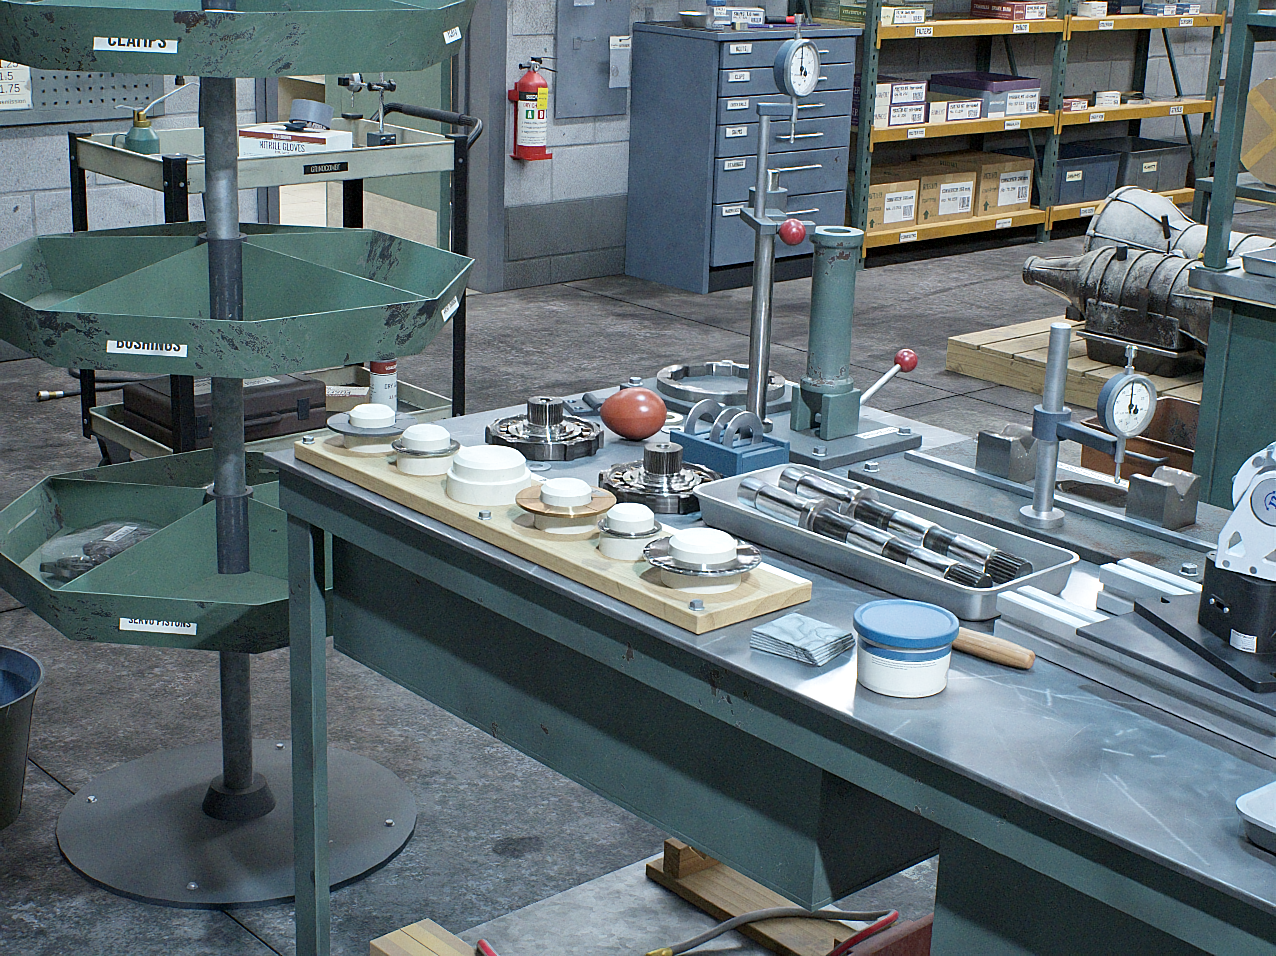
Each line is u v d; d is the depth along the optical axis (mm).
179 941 2856
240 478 3030
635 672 1722
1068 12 8348
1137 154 9023
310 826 2219
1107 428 1823
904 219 8033
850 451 2157
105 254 3049
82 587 2789
